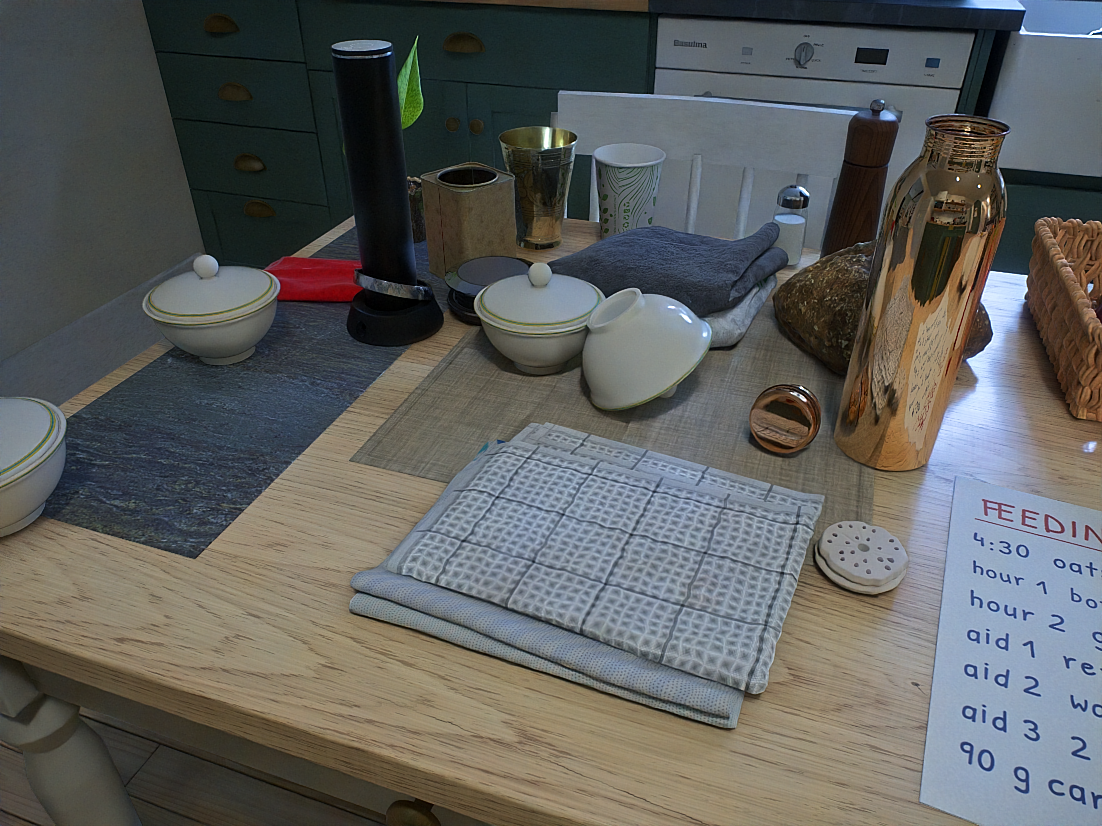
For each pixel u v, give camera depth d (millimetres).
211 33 2019
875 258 558
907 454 600
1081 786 403
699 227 1870
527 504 551
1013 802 396
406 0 1817
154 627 489
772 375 725
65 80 1883
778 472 610
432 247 883
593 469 585
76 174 1955
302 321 811
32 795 1198
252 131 2130
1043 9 1800
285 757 539
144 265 2201
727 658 440
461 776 409
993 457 627
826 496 587
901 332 552
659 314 636
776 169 1039
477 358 750
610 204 911
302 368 736
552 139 948
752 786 405
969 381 718
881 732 430
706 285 733
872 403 589
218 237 2360
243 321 700
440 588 499
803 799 399
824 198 1745
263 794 1199
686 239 818
